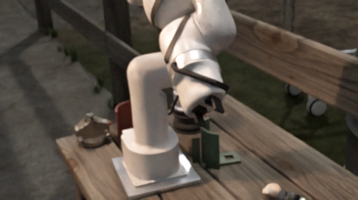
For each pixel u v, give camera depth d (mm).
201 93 715
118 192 1131
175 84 759
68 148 1326
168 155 1124
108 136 1317
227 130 1375
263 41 1419
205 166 1203
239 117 1442
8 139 2705
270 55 1404
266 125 1389
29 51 4069
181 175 1152
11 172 2398
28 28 4697
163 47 783
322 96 1245
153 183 1134
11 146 2632
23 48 4149
